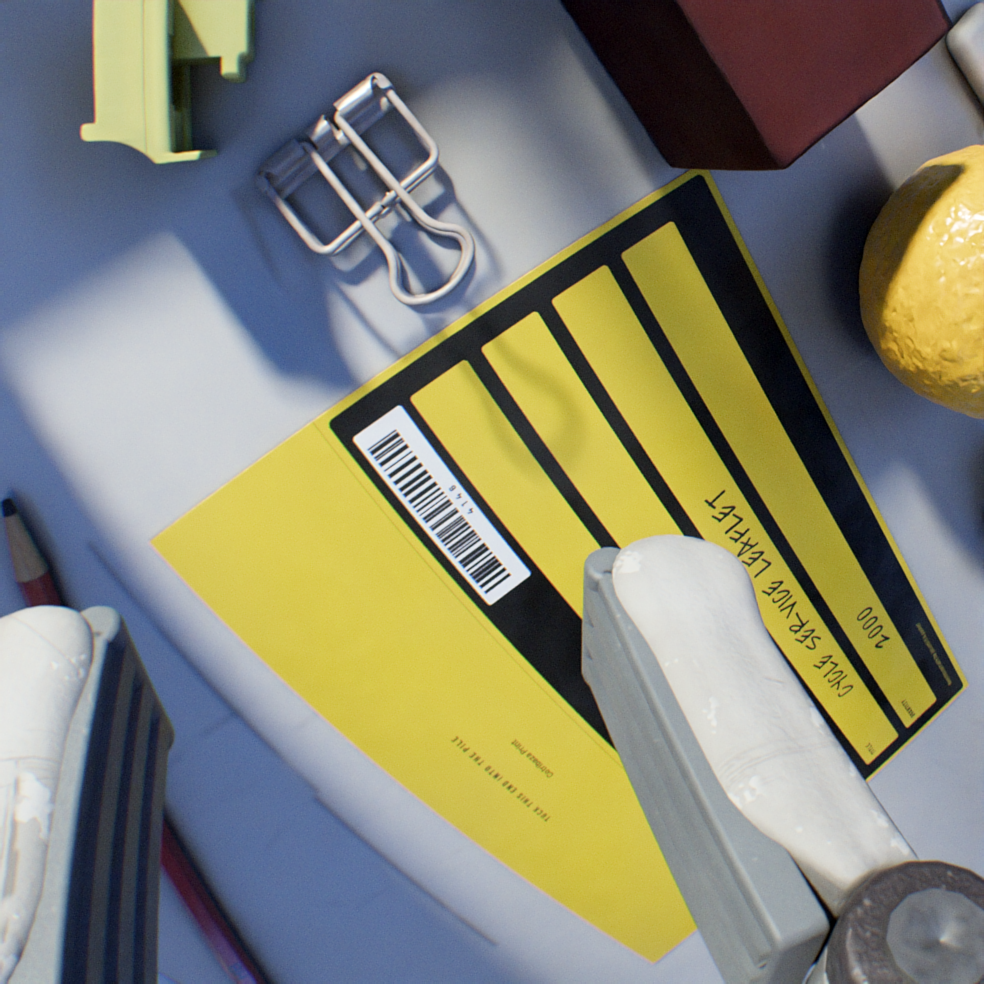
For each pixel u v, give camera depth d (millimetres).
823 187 213
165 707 139
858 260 224
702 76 144
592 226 181
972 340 185
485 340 171
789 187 208
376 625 165
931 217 188
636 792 59
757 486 217
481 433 173
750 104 141
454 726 179
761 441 216
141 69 104
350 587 161
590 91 175
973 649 283
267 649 151
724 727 53
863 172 220
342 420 156
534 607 187
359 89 141
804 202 211
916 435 247
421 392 164
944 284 183
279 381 147
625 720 59
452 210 163
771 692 57
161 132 107
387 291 158
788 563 228
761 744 52
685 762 50
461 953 187
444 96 158
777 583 227
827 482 230
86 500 127
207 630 143
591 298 183
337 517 157
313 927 162
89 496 127
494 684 183
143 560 134
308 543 154
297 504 152
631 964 222
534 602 186
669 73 153
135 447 132
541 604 188
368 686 165
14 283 114
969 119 237
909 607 259
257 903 153
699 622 60
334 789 163
